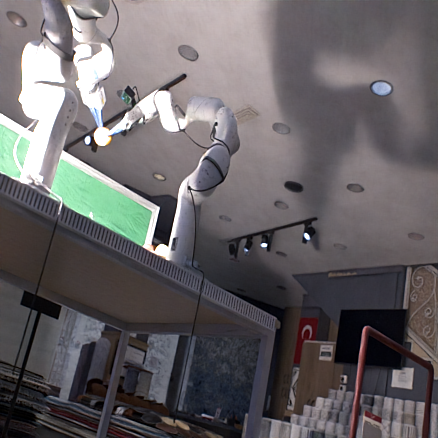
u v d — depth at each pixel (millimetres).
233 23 4342
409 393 6960
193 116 2368
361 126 5058
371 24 3952
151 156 6870
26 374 3225
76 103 1808
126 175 7630
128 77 5449
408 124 4840
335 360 7866
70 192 3070
